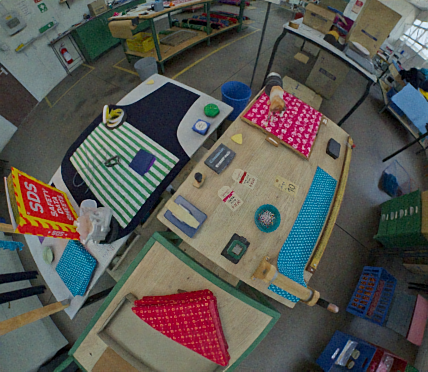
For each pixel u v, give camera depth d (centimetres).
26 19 85.0
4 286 53.9
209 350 28.1
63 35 142.8
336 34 77.5
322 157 60.5
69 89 198.8
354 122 179.4
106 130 67.3
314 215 51.2
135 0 190.4
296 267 43.8
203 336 30.0
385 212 115.5
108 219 46.6
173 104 73.6
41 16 100.6
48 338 54.9
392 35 346.1
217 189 54.3
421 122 131.1
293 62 225.9
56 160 144.2
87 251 46.9
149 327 37.0
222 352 27.8
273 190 54.6
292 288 34.5
